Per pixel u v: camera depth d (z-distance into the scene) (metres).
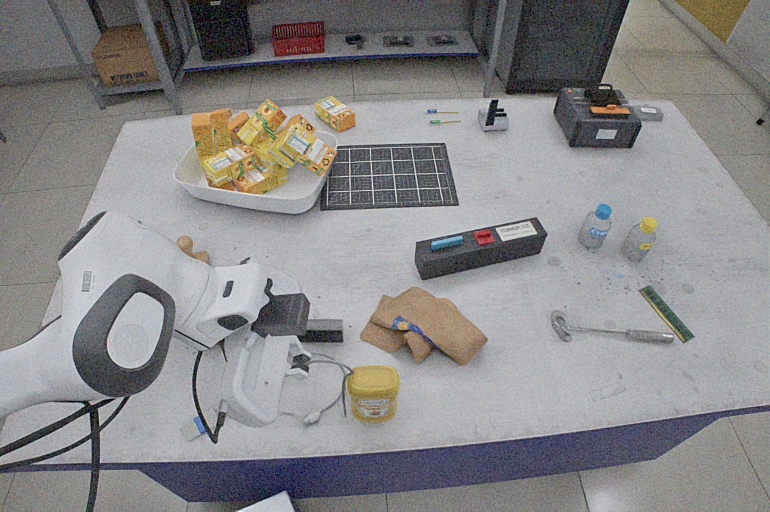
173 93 2.444
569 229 1.007
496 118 1.192
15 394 0.423
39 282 1.865
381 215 1.028
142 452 0.718
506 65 2.562
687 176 1.122
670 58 3.029
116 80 2.540
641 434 1.126
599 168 1.131
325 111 1.200
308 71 2.823
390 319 0.827
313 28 2.717
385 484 1.253
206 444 0.730
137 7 2.201
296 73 2.811
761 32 2.726
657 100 1.330
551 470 1.315
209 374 0.804
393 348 0.831
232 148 1.026
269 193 1.058
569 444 1.115
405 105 1.280
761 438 1.468
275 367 0.568
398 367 0.815
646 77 2.856
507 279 0.927
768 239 0.996
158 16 2.630
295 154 0.964
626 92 2.737
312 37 2.565
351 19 2.776
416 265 0.938
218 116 1.058
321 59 2.625
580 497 1.376
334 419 0.759
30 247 1.984
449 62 2.891
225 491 1.220
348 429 0.749
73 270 0.411
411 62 2.885
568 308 0.886
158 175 1.115
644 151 1.178
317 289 0.912
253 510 0.759
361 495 1.391
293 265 0.947
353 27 2.818
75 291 0.406
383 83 2.731
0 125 2.567
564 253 0.967
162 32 2.644
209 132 0.993
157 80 2.583
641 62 2.976
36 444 0.719
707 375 0.796
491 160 1.141
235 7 2.409
